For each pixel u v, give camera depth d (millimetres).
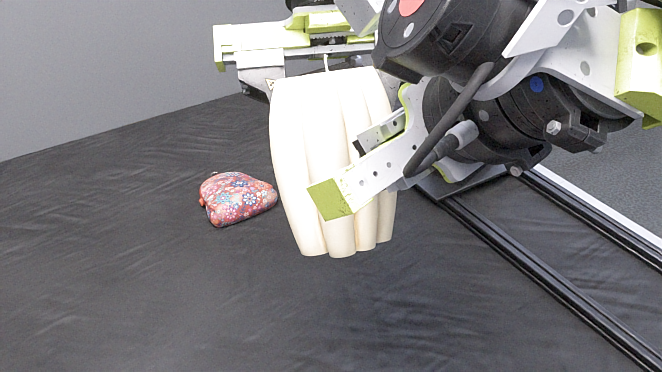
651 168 2315
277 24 518
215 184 917
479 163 357
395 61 260
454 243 834
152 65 1107
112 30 1043
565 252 809
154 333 731
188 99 1175
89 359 704
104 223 905
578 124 264
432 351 690
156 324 742
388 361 682
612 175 2291
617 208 2135
